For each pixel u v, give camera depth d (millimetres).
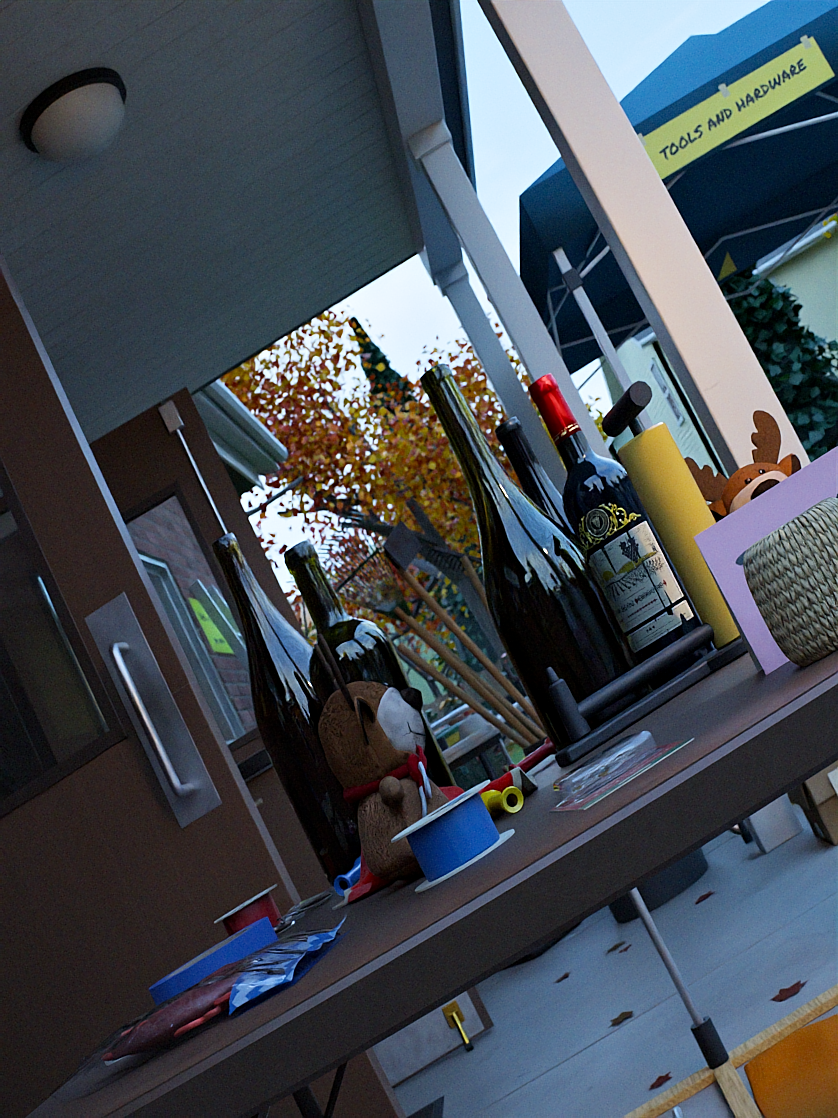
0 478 2623
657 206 2347
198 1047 783
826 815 3929
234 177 4617
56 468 2607
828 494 943
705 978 3432
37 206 4036
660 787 742
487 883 749
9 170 3764
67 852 2587
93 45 3451
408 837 924
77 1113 805
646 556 1372
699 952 3715
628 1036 3345
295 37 3992
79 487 2598
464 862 904
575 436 1406
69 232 4301
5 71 3332
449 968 740
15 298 2637
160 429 4479
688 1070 2835
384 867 1013
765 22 5061
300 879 4317
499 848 883
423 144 4631
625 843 738
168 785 2552
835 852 3853
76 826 2585
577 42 2378
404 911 854
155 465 4464
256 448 10662
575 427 1409
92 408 5841
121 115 3656
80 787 2585
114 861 2570
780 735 736
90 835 2580
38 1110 969
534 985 4585
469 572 5361
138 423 4479
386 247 6097
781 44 4530
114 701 2576
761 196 6649
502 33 2433
